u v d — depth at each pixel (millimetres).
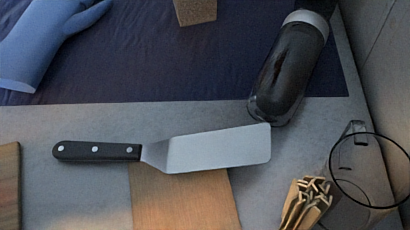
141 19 630
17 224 437
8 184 465
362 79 548
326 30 529
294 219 380
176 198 453
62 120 525
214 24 618
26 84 526
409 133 417
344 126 505
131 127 515
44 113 533
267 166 477
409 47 411
